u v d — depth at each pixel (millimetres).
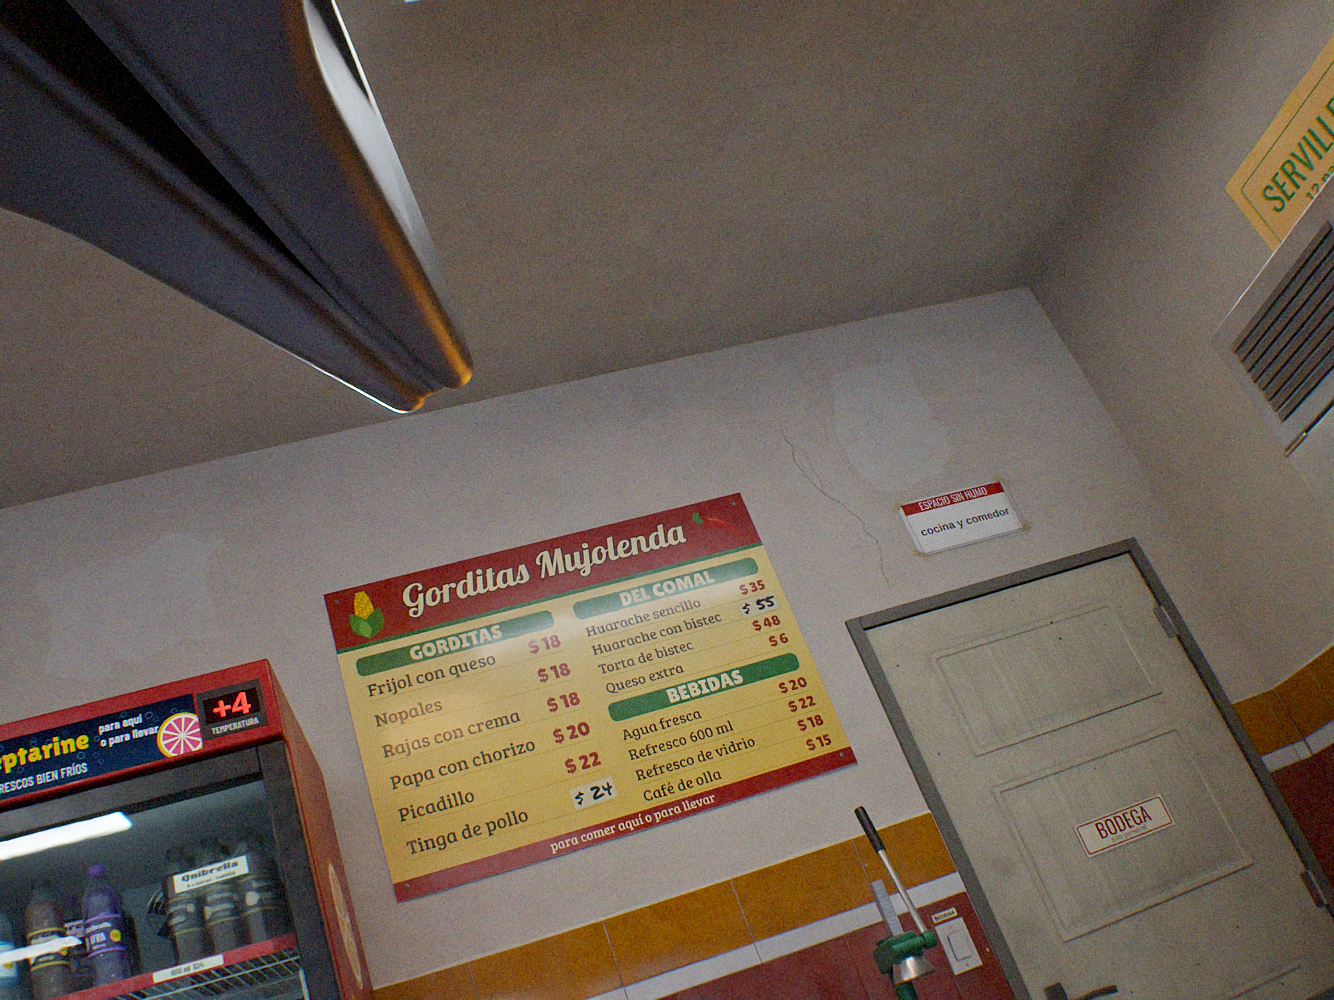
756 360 3441
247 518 3025
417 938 2534
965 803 2800
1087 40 2801
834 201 3035
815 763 2818
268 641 2857
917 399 3422
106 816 1939
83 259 2380
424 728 2775
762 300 3309
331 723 2766
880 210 3129
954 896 2679
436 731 2774
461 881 2600
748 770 2794
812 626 3014
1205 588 3180
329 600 2921
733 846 2704
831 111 2744
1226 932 2684
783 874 2672
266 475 3096
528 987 2496
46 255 2336
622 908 2609
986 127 2970
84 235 58
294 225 62
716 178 2818
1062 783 2842
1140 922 2682
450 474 3148
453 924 2557
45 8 51
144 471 3045
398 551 3016
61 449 2858
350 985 1988
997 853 2742
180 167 57
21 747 1959
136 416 2853
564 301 3031
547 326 3096
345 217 63
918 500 3239
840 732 2864
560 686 2861
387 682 2825
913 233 3265
